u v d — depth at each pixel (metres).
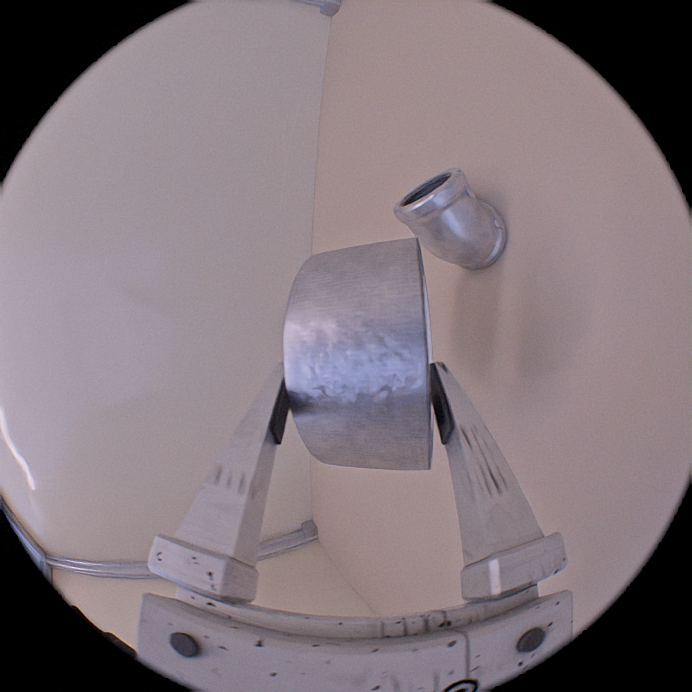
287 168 0.392
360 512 0.421
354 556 0.469
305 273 0.103
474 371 0.217
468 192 0.141
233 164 0.344
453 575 0.232
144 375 0.363
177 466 0.429
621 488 0.088
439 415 0.087
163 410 0.394
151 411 0.382
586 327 0.126
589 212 0.105
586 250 0.116
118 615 0.195
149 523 0.410
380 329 0.081
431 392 0.098
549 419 0.155
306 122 0.374
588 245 0.114
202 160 0.315
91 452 0.319
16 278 0.169
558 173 0.116
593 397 0.123
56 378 0.262
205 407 0.437
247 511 0.056
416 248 0.092
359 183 0.319
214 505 0.054
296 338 0.091
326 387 0.087
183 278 0.363
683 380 0.051
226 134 0.316
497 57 0.098
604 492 0.101
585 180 0.098
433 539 0.267
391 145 0.255
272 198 0.398
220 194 0.352
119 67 0.120
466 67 0.133
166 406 0.396
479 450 0.066
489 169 0.166
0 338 0.159
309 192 0.427
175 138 0.274
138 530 0.394
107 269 0.287
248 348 0.454
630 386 0.095
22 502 0.169
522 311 0.171
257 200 0.386
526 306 0.168
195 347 0.403
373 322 0.082
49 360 0.248
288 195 0.410
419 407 0.078
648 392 0.081
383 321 0.081
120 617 0.193
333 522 0.537
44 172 0.140
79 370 0.290
